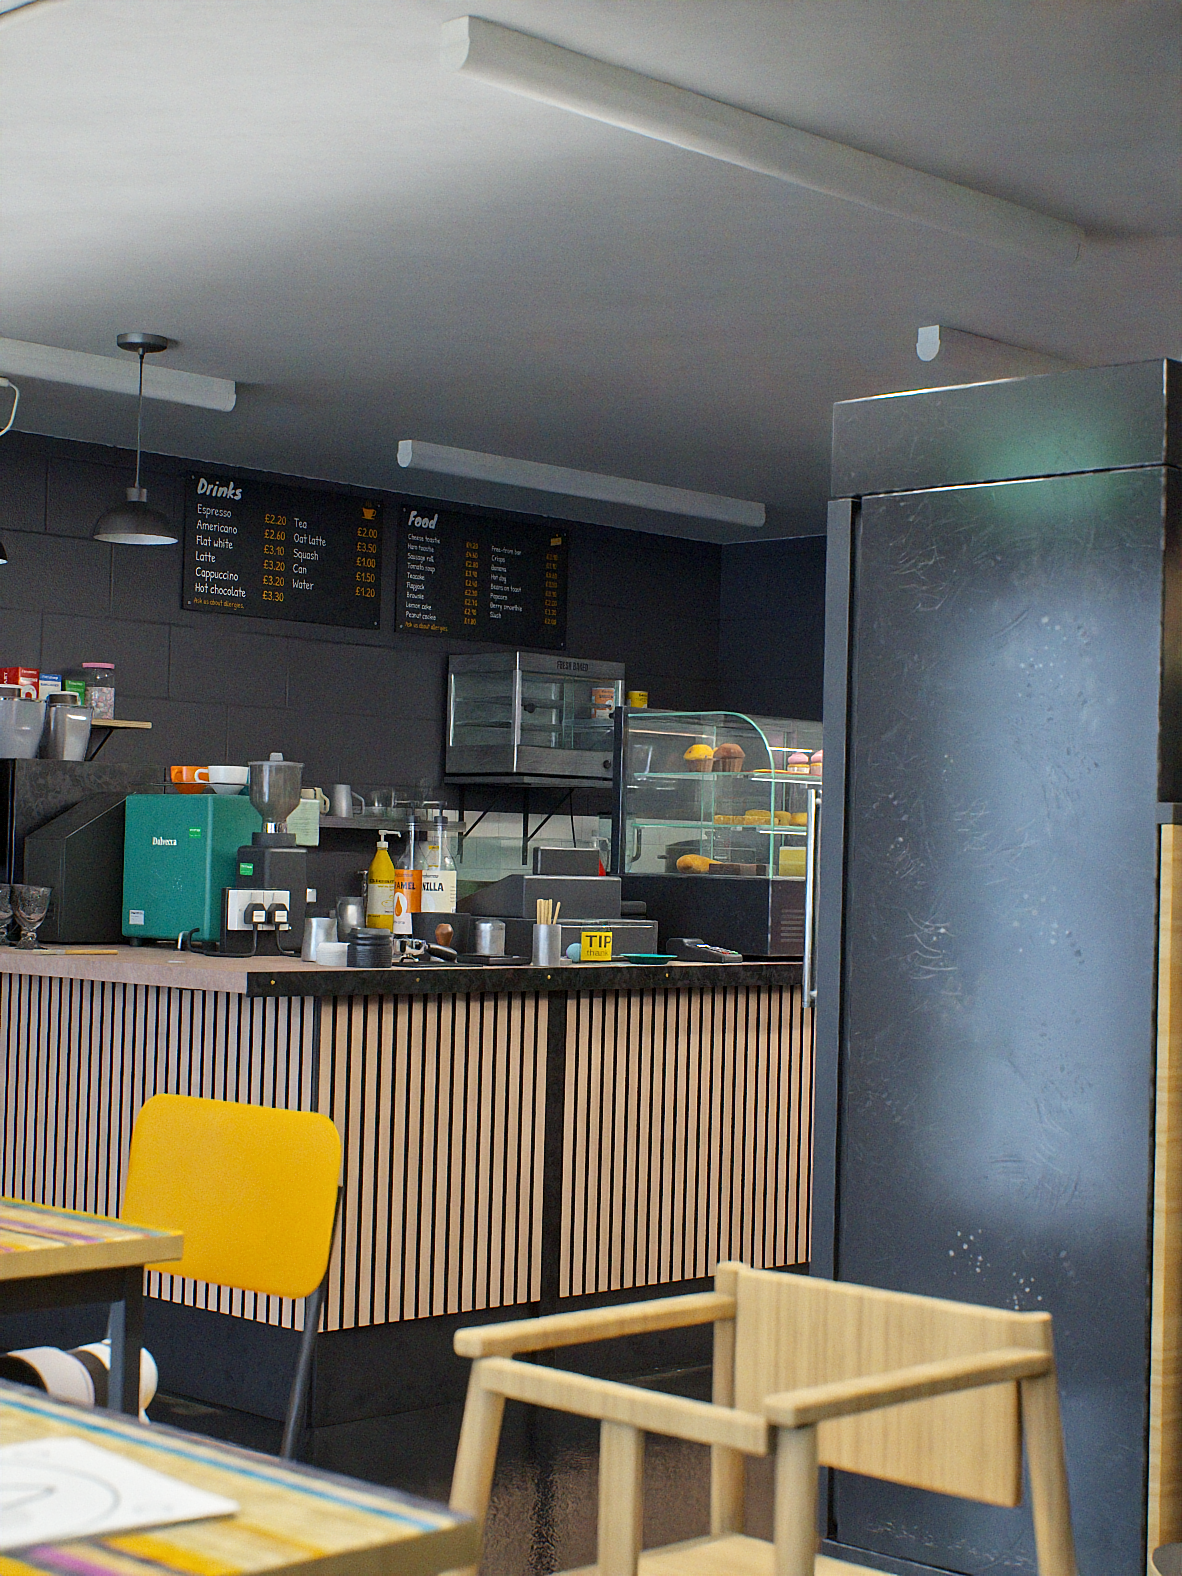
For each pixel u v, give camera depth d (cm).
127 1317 261.9
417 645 845.9
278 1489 157.3
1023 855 371.6
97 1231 261.9
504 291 541.5
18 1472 157.6
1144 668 358.7
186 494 778.1
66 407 697.7
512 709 829.3
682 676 938.1
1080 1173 362.7
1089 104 399.6
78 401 687.8
